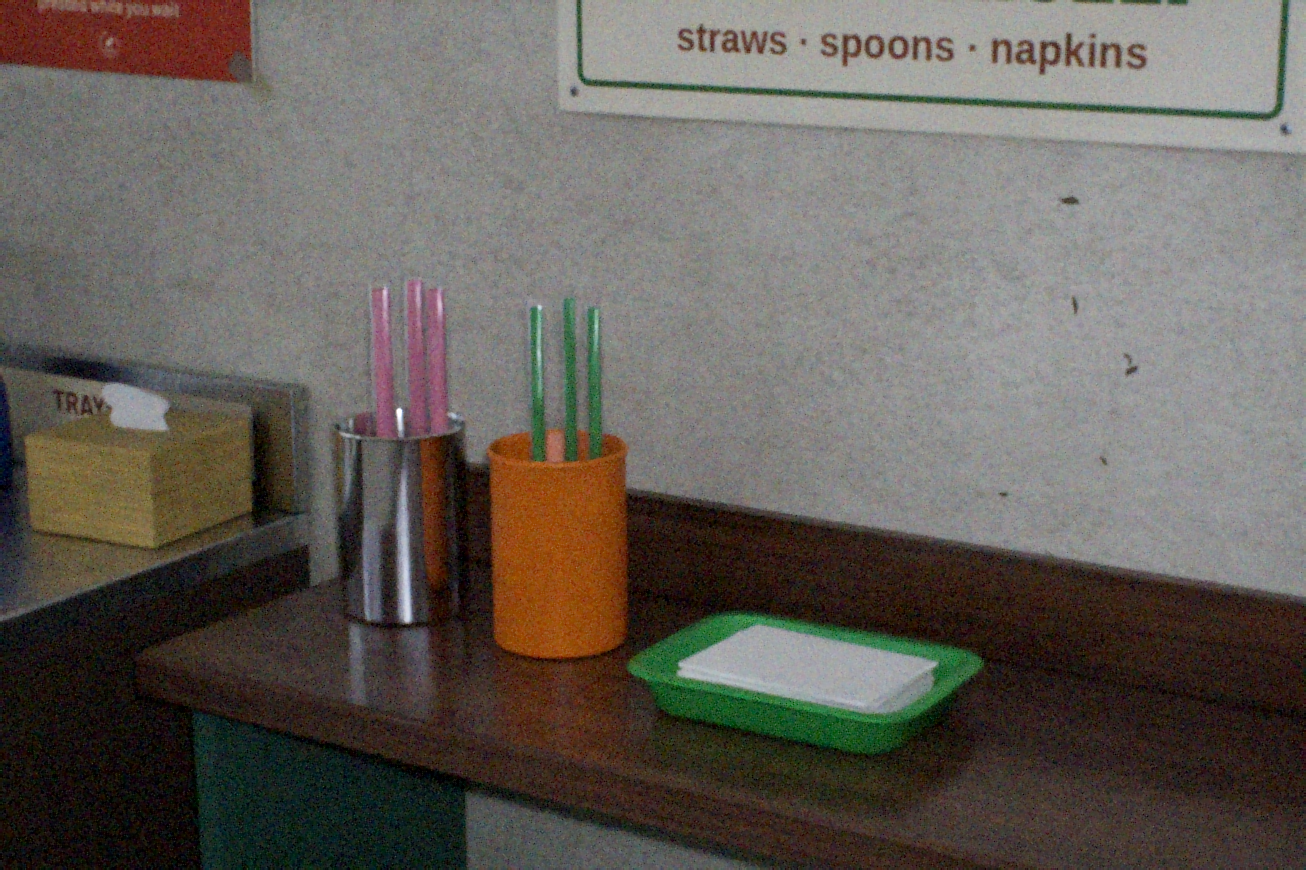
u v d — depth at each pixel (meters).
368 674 1.438
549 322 1.618
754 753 1.303
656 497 1.578
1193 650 1.380
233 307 1.783
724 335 1.541
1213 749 1.304
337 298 1.722
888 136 1.443
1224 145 1.314
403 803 1.684
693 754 1.303
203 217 1.780
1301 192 1.307
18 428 1.918
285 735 1.562
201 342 1.809
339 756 1.614
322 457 1.764
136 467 1.661
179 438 1.691
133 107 1.797
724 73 1.484
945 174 1.427
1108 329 1.389
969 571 1.453
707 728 1.342
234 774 1.523
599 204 1.574
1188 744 1.312
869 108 1.432
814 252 1.489
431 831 1.717
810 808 1.226
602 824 1.686
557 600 1.452
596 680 1.424
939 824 1.204
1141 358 1.381
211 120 1.755
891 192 1.450
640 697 1.394
